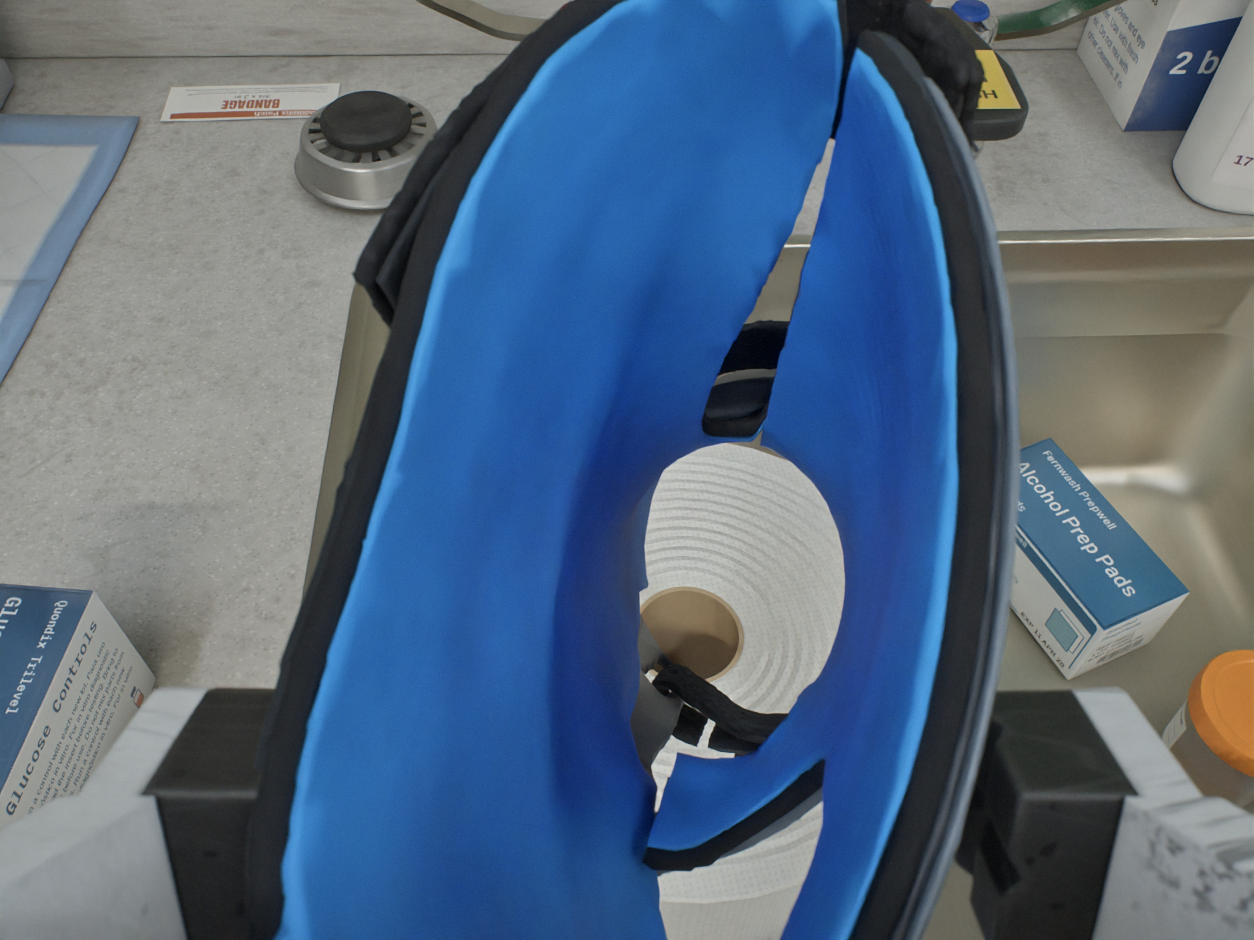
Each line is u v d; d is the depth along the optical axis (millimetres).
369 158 533
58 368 478
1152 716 593
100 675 345
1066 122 616
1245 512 642
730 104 128
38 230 533
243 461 447
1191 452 675
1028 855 87
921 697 86
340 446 452
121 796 84
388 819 96
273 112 602
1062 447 681
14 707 312
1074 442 679
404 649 103
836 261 143
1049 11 550
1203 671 529
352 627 92
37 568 412
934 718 86
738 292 158
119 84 618
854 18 122
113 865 82
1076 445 681
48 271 514
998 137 297
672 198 140
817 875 100
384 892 93
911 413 118
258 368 481
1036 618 611
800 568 410
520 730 139
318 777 84
